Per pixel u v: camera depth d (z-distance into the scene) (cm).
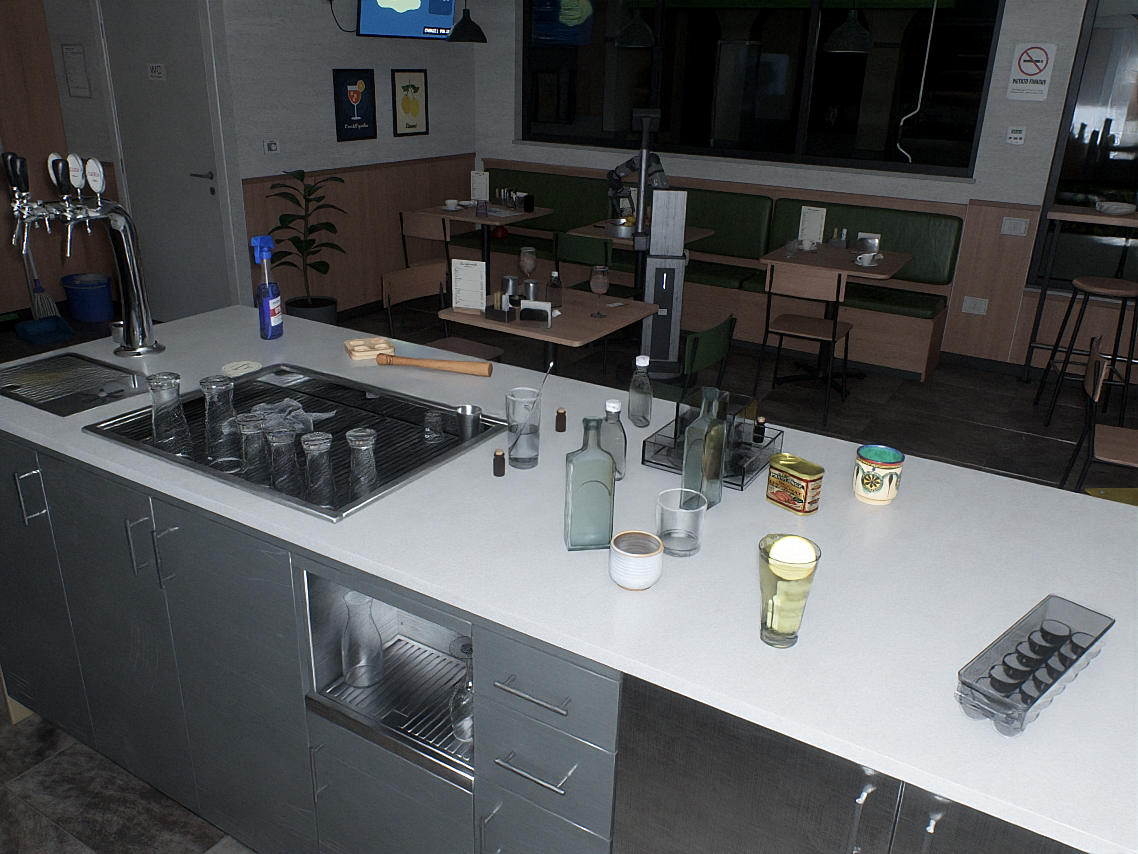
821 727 112.9
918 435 469.9
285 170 564.3
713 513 165.3
